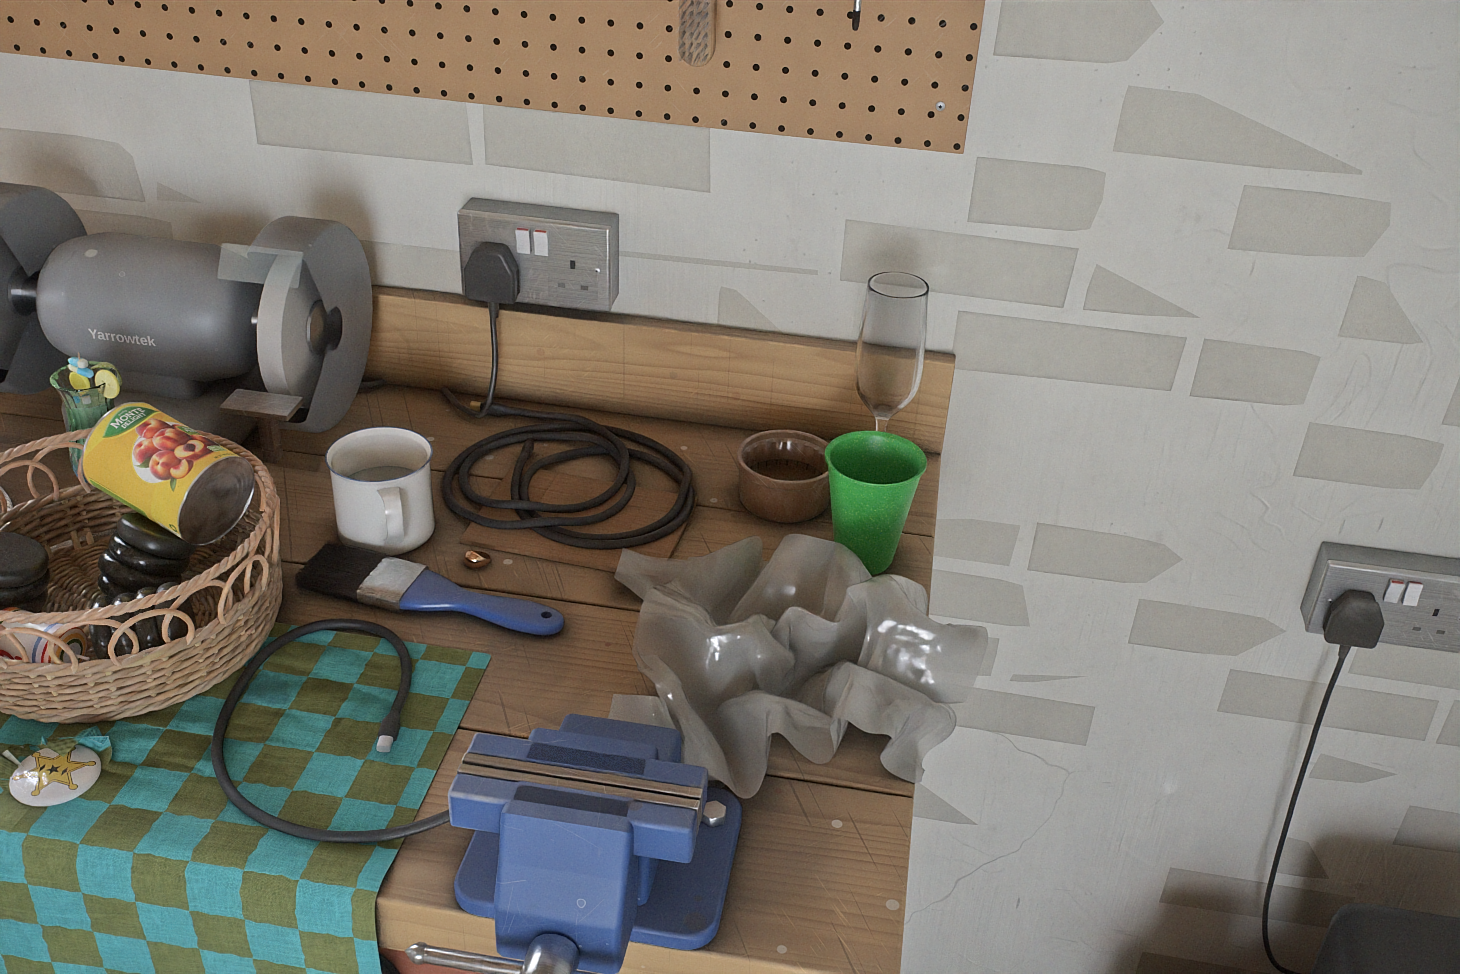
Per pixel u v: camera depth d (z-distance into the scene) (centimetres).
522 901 81.3
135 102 135.8
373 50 126.8
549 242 132.0
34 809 95.1
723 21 120.4
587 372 140.6
